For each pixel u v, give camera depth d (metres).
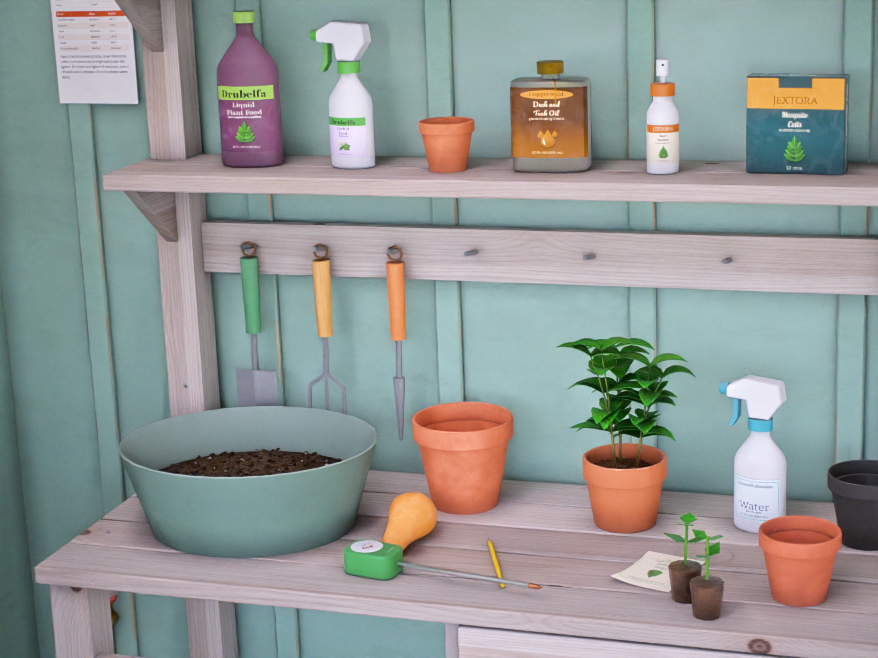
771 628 2.151
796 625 2.157
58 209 2.870
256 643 2.966
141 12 2.574
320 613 2.913
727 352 2.588
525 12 2.551
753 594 2.253
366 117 2.519
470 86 2.604
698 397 2.619
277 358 2.803
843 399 2.540
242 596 2.344
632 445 2.543
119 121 2.796
